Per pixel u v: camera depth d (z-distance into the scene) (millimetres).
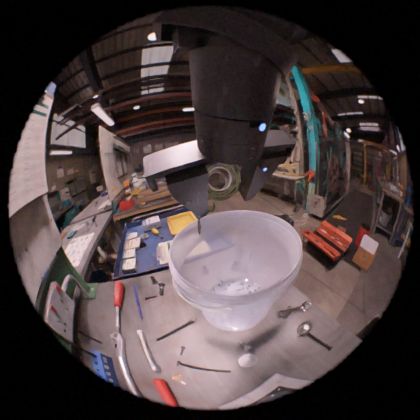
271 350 136
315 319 163
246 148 86
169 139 6582
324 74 1905
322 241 1194
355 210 1904
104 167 828
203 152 102
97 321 176
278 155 123
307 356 77
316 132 1685
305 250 1436
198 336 201
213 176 6575
